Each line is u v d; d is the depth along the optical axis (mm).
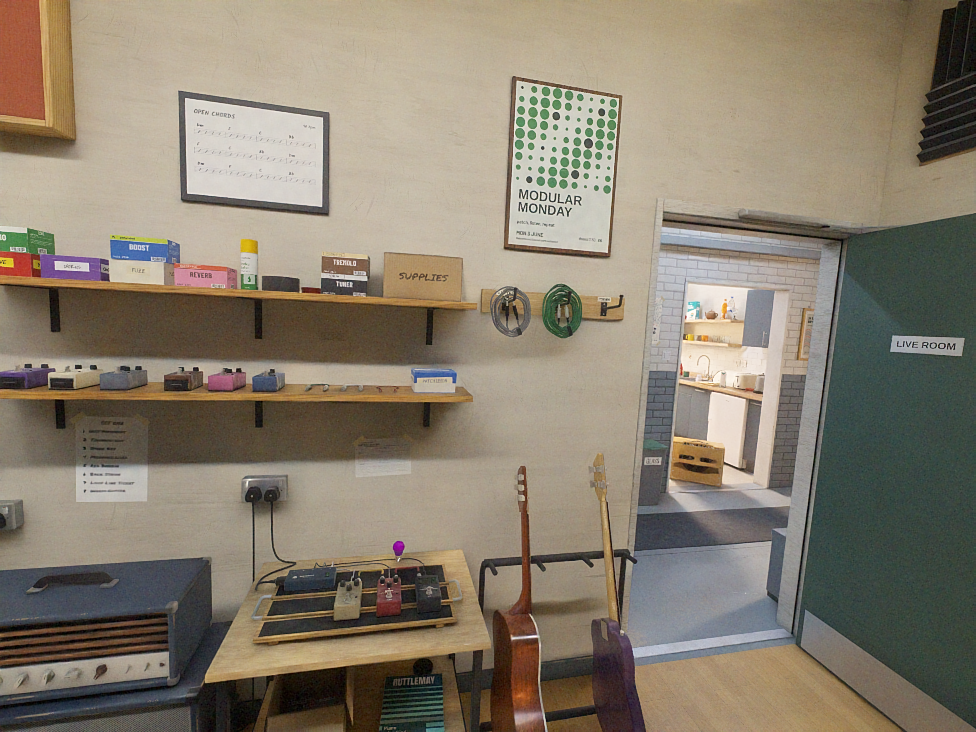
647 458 3843
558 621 1926
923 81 1903
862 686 1911
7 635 1089
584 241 1740
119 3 1345
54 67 1264
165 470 1517
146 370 1408
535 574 1875
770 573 2620
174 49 1389
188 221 1450
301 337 1566
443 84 1575
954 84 1762
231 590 1610
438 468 1730
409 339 1649
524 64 1630
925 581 1699
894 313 1826
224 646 1186
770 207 1927
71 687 1137
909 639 1746
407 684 1592
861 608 1924
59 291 1394
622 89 1722
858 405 1957
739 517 3755
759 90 1852
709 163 1839
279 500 1569
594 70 1689
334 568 1463
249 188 1465
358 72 1511
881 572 1850
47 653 1153
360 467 1661
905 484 1772
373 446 1663
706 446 4544
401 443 1685
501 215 1673
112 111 1372
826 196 1984
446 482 1743
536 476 1825
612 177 1736
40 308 1388
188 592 1240
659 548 3154
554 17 1634
